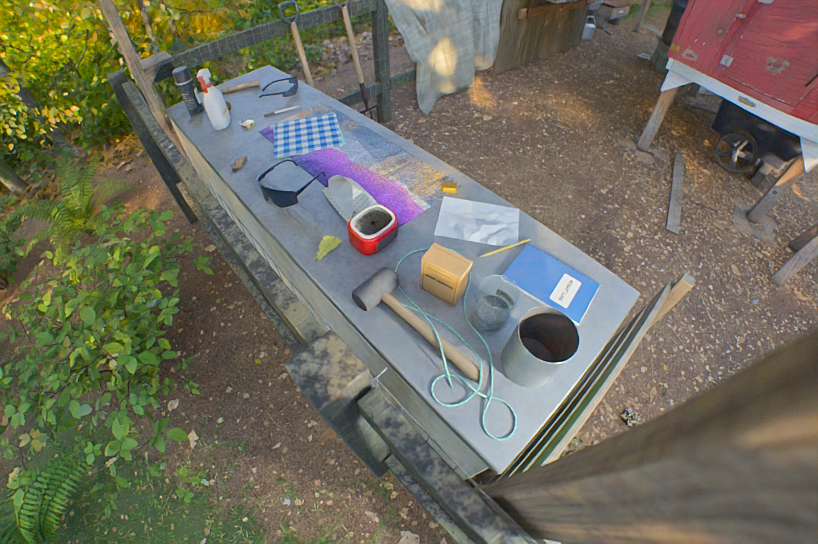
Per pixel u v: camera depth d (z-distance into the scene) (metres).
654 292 1.776
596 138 2.660
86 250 1.439
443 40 2.570
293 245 0.877
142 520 1.155
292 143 1.143
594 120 2.835
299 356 0.468
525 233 0.888
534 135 2.665
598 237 2.017
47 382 1.002
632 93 3.236
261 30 1.690
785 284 1.774
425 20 2.276
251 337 1.670
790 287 1.756
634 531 0.197
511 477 0.461
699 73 1.868
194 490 1.250
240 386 1.523
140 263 1.422
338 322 0.874
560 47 3.782
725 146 2.721
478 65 2.943
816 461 0.080
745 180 2.421
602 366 1.104
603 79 3.404
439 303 0.770
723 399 0.124
